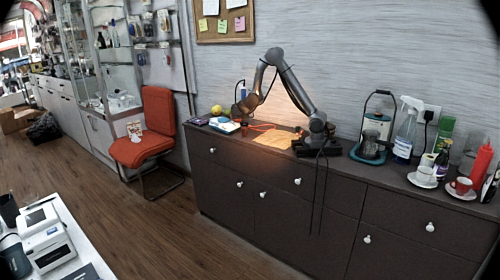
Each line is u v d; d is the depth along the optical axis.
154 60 2.032
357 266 1.061
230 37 1.446
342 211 1.013
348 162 1.000
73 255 0.635
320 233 1.136
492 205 0.672
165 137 2.118
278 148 1.150
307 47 1.179
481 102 0.796
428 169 0.821
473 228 0.689
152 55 2.026
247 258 1.489
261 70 1.052
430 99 0.918
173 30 1.739
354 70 1.077
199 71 1.746
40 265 0.562
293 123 1.391
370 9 0.941
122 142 2.048
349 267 1.093
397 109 1.016
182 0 1.573
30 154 3.028
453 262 0.765
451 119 0.834
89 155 2.935
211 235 1.679
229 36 1.448
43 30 3.843
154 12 1.774
